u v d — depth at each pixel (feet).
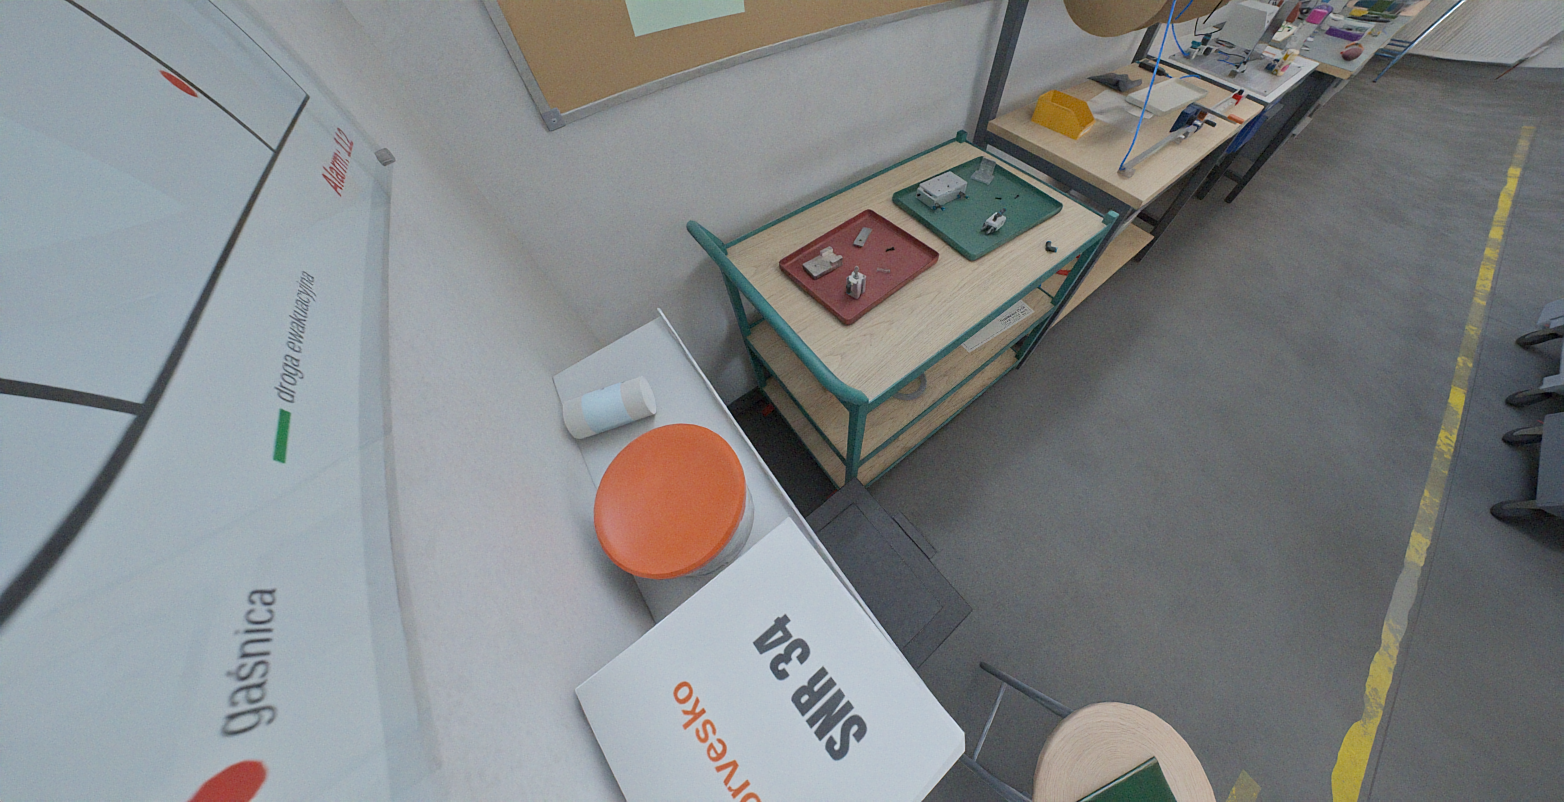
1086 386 5.426
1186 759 1.855
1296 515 4.267
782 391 4.803
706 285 3.511
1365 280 6.464
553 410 1.258
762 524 1.131
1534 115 10.403
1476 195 8.043
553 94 1.874
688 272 3.288
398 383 0.595
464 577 0.502
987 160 3.458
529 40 1.660
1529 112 10.545
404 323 0.700
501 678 0.452
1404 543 3.969
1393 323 5.863
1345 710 3.190
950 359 3.729
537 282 2.140
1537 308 5.946
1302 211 7.675
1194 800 1.752
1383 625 3.543
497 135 1.863
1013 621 3.920
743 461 1.238
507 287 1.527
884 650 0.559
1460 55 12.462
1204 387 5.334
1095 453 4.884
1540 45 11.693
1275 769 3.007
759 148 2.901
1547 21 11.389
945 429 5.157
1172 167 3.463
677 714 0.519
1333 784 2.919
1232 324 5.952
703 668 0.551
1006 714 3.473
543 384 1.308
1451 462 4.471
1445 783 2.906
